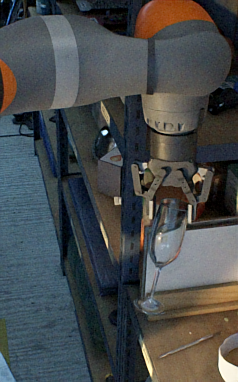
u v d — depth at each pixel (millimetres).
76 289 2656
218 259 1389
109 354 1834
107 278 2027
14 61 831
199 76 920
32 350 2500
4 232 3139
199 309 1425
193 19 943
